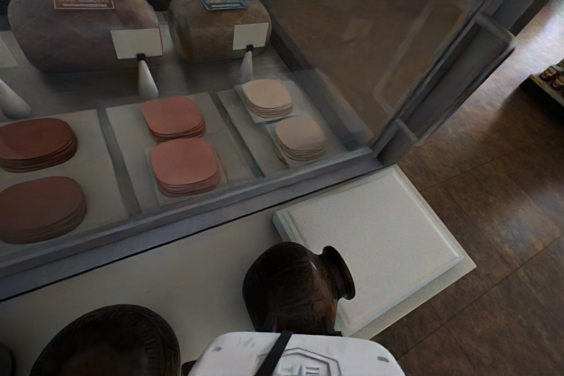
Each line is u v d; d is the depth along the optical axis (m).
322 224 0.461
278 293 0.306
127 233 0.403
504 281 1.492
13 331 0.332
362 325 0.396
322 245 0.441
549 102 2.545
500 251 1.592
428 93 0.477
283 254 0.332
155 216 0.409
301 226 0.450
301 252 0.334
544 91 2.553
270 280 0.315
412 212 0.517
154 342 0.262
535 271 1.575
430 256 0.476
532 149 2.195
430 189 1.720
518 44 3.240
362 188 0.519
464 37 0.381
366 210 0.495
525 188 1.930
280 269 0.317
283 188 0.523
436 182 1.763
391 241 0.474
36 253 0.351
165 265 0.407
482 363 1.240
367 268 0.438
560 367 1.313
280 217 0.455
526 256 1.617
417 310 1.299
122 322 0.258
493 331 1.331
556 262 1.645
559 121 2.522
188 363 0.169
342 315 0.393
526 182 1.966
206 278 0.411
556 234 1.766
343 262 0.345
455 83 0.435
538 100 2.607
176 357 0.284
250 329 0.389
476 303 1.387
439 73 0.433
